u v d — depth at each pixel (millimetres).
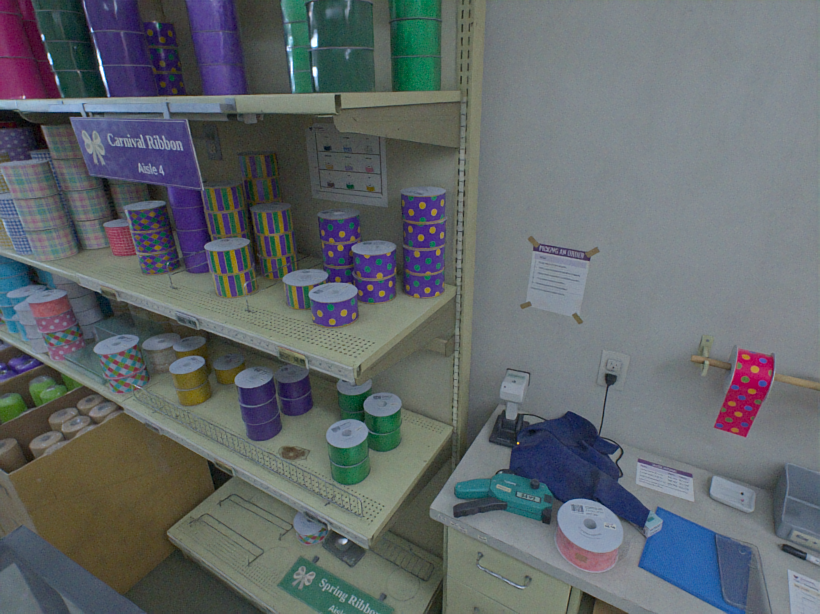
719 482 1157
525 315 1325
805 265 947
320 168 1340
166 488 1888
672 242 1058
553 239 1199
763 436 1112
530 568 1041
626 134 1025
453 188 1144
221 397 1603
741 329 1051
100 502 1659
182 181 904
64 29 1137
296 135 1341
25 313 1835
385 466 1293
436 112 964
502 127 1160
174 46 1359
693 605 891
